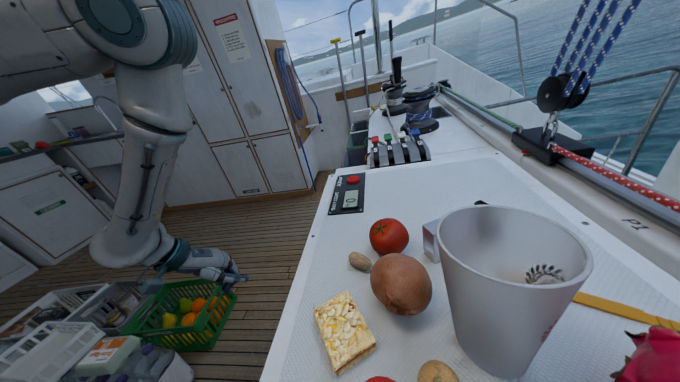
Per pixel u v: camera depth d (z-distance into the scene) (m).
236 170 2.337
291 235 1.859
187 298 1.485
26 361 1.079
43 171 2.353
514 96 2.856
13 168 2.230
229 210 2.484
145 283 0.376
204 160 2.336
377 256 0.391
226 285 0.562
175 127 0.324
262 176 2.320
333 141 2.587
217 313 1.311
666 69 1.254
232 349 1.198
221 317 1.318
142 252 0.403
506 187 0.472
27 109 2.885
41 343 1.113
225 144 2.197
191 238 2.180
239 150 2.209
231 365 1.137
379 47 2.116
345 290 0.350
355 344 0.271
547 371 0.238
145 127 0.312
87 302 1.473
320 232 0.480
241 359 1.147
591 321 0.265
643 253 0.355
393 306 0.270
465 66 2.793
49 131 3.001
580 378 0.232
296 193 2.403
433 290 0.321
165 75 0.299
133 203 0.361
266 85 1.858
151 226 0.399
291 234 1.870
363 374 0.261
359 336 0.275
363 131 1.271
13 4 0.257
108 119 2.909
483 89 2.874
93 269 2.131
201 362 1.188
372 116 1.362
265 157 2.203
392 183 0.581
